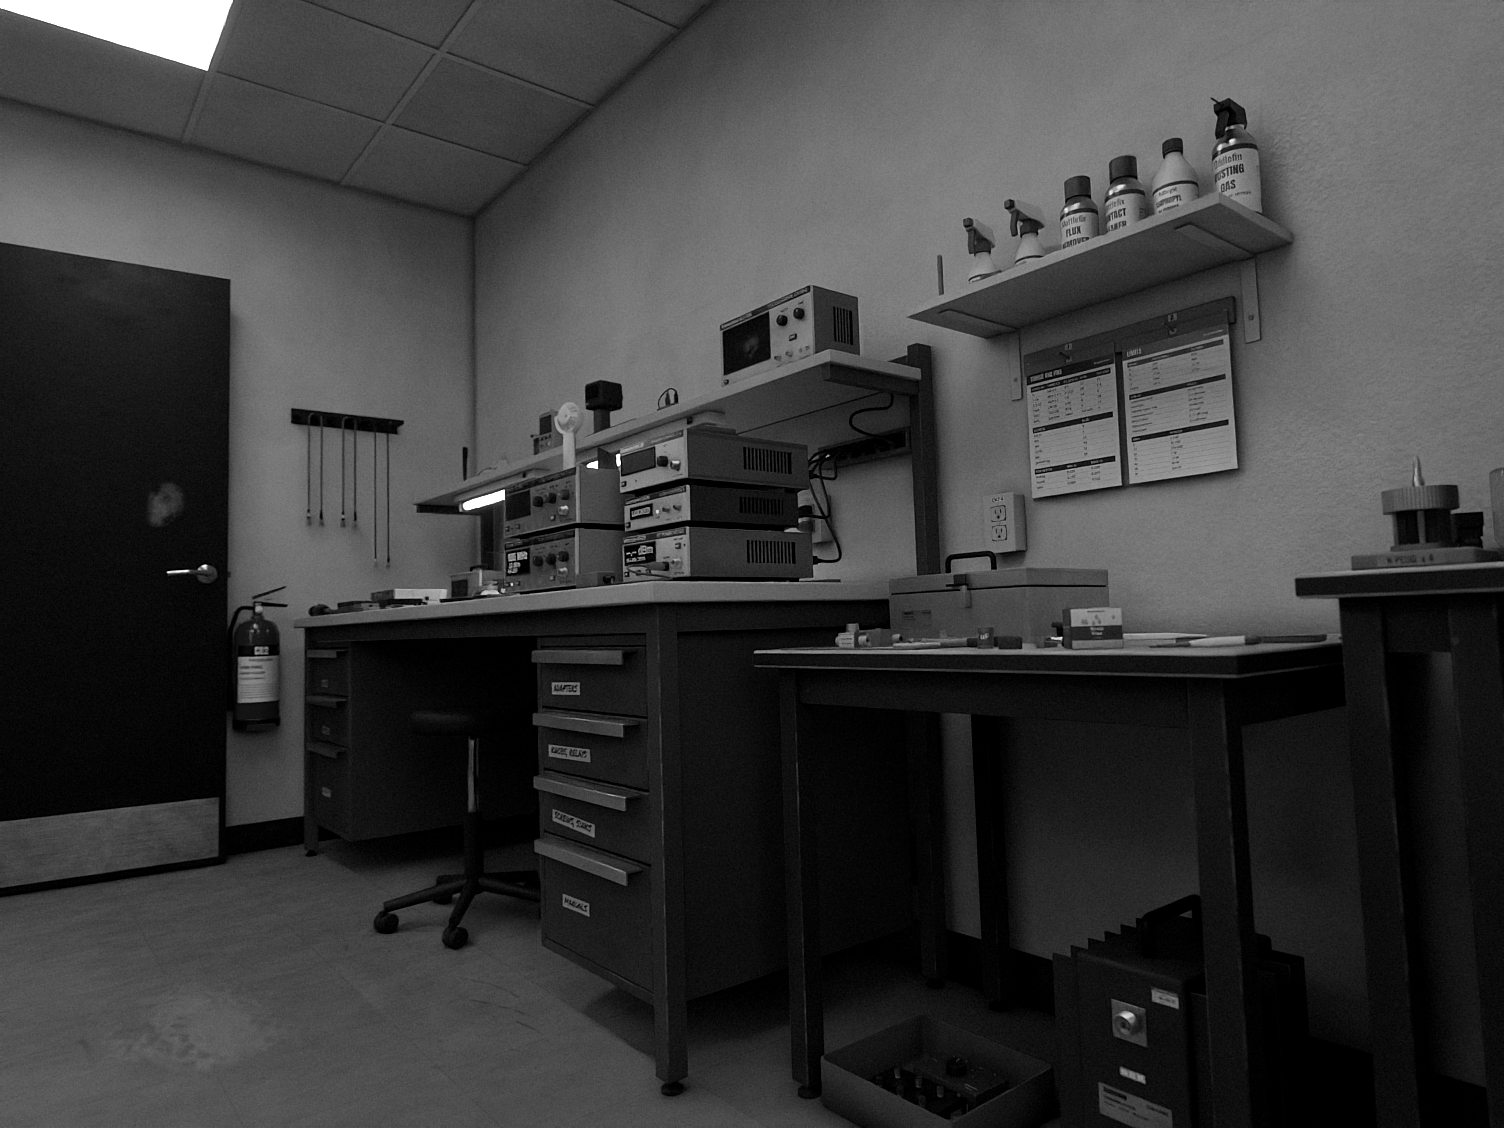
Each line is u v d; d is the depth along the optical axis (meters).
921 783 1.984
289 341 3.633
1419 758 1.353
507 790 3.311
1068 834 1.792
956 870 1.997
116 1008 1.983
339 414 3.726
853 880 1.887
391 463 3.843
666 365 2.910
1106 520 1.743
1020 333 1.899
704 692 1.693
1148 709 1.085
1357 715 1.016
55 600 3.031
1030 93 1.892
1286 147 1.511
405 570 3.846
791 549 1.815
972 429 1.988
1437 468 1.343
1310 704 1.172
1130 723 1.102
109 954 2.332
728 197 2.677
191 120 3.287
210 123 3.318
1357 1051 1.405
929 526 2.013
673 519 1.703
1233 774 1.011
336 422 3.717
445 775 3.178
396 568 3.824
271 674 3.362
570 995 1.977
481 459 4.015
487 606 2.059
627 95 3.127
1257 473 1.536
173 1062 1.719
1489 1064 0.921
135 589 3.156
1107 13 1.763
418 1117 1.495
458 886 2.503
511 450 3.781
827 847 1.850
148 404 3.217
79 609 3.065
